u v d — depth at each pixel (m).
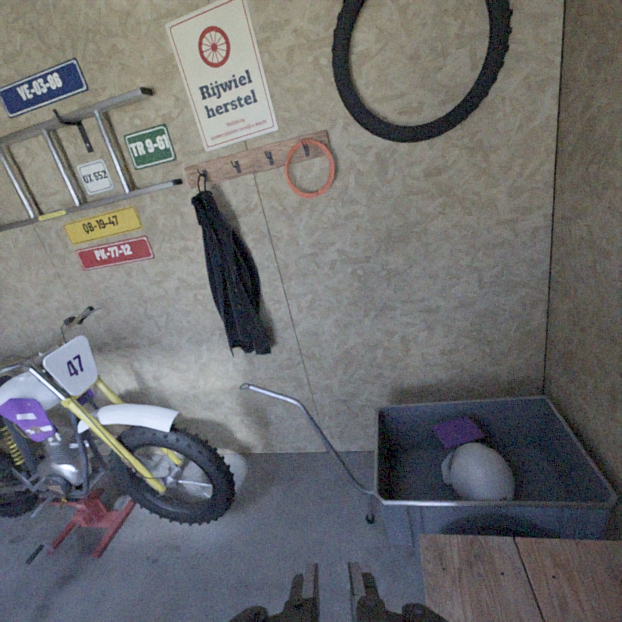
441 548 0.571
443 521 1.154
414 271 1.465
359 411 1.833
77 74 1.369
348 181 1.362
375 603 0.146
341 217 1.426
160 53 1.290
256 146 1.369
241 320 1.522
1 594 1.632
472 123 1.205
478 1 1.068
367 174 1.338
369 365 1.701
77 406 1.399
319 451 2.011
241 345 1.683
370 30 1.147
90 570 1.643
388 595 1.286
